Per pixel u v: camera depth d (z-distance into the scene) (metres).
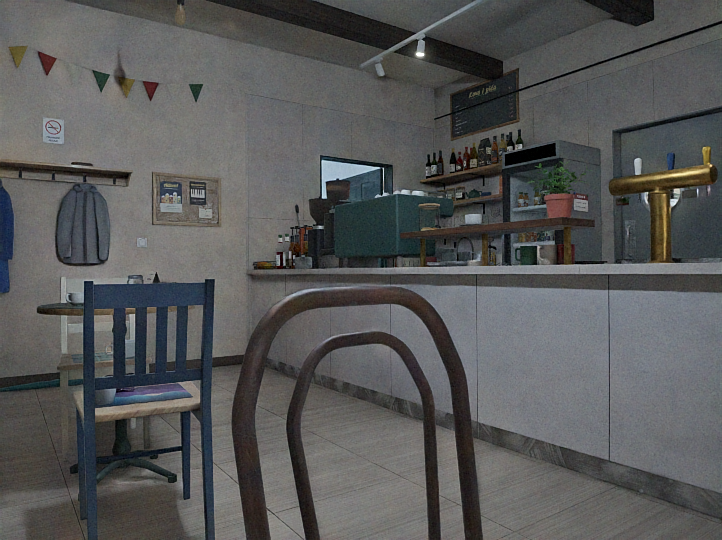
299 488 0.631
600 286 2.193
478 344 2.752
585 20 4.707
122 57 4.511
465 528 0.780
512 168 4.777
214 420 3.166
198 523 1.858
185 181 4.801
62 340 2.799
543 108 5.241
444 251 3.295
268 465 2.421
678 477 1.934
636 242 4.586
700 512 1.880
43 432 2.916
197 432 2.925
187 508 1.977
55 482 2.214
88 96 4.360
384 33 4.748
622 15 4.252
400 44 4.771
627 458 2.096
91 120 4.373
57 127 4.227
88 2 4.297
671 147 4.334
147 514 1.925
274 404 3.540
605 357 2.175
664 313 1.979
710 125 4.086
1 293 4.007
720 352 1.820
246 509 0.582
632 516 1.867
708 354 1.853
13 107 4.057
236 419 0.593
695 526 1.779
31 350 4.117
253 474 0.587
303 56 5.498
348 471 2.343
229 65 5.054
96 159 4.394
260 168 5.229
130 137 4.547
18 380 4.058
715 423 1.832
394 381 3.330
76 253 4.246
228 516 1.913
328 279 3.977
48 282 4.189
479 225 2.657
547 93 5.201
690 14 4.095
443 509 1.957
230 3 4.037
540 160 4.535
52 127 4.206
